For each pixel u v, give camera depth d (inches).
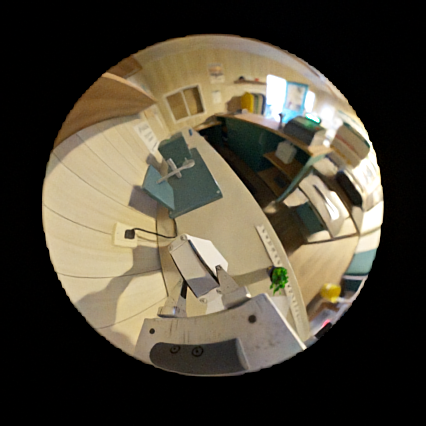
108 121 5.30
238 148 61.29
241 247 10.25
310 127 12.78
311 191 25.13
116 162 8.37
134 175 12.50
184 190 15.22
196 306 7.27
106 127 5.30
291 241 34.28
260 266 8.56
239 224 11.72
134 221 10.01
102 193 5.76
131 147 12.30
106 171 6.52
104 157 6.05
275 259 8.39
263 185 53.68
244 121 37.55
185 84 31.47
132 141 12.67
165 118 51.63
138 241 9.34
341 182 10.38
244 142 49.80
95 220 4.34
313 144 15.24
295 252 31.03
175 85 29.87
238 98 50.08
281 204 44.93
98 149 4.86
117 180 8.41
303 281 22.18
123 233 6.76
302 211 32.55
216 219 12.76
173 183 16.91
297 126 16.21
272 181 48.93
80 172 2.82
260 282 7.58
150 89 24.99
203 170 16.80
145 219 12.54
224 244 10.88
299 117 15.26
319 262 22.92
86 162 3.42
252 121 32.00
